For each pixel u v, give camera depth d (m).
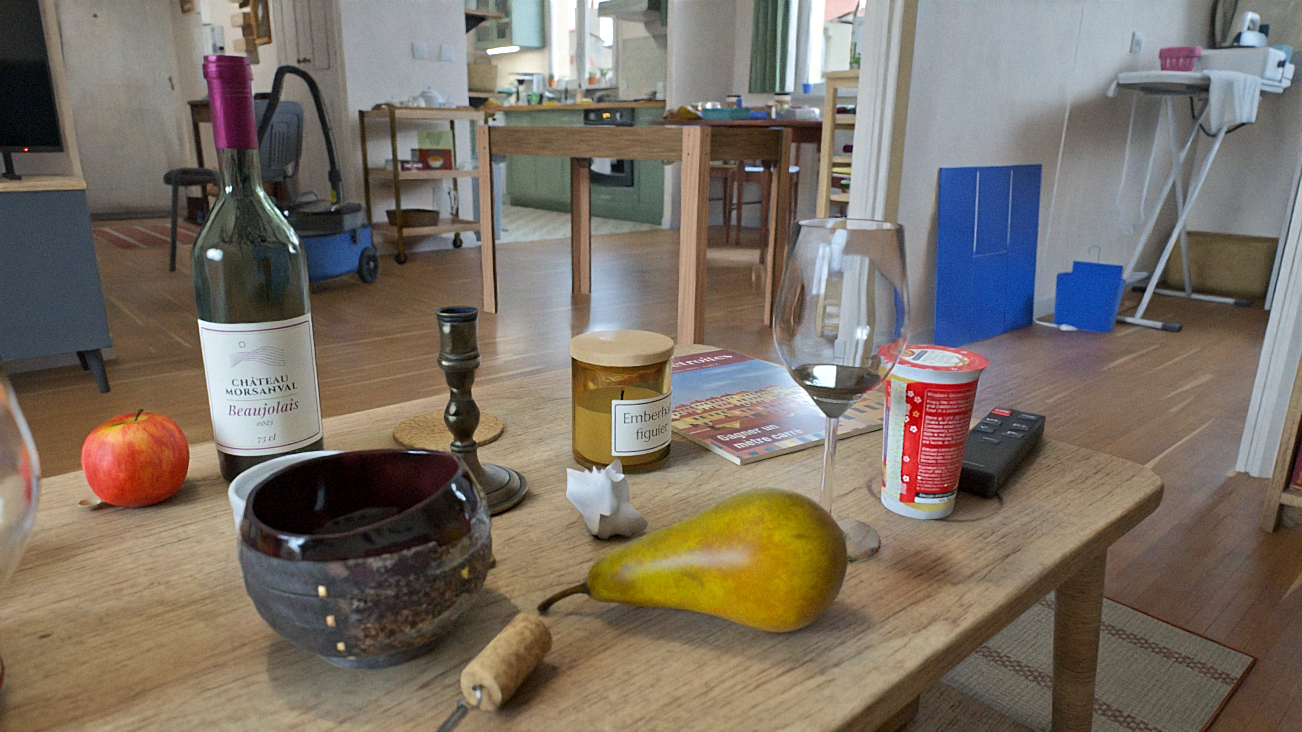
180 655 0.413
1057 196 3.128
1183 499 1.614
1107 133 3.305
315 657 0.412
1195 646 1.140
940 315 2.653
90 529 0.540
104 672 0.399
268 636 0.429
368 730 0.363
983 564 0.510
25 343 2.002
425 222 4.396
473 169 4.579
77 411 2.034
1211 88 2.795
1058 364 2.565
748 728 0.367
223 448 0.598
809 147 5.756
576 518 0.564
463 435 0.578
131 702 0.378
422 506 0.383
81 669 0.401
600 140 2.689
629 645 0.425
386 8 4.384
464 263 4.372
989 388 2.311
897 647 0.426
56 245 2.001
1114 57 3.195
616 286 3.772
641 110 6.130
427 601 0.379
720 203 6.358
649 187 6.219
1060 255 3.261
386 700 0.382
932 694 0.789
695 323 2.595
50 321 2.026
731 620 0.426
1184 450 1.868
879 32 2.221
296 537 0.365
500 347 2.684
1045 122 2.934
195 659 0.410
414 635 0.383
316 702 0.380
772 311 2.969
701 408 0.774
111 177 6.643
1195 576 1.330
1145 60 3.397
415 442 0.684
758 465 0.658
